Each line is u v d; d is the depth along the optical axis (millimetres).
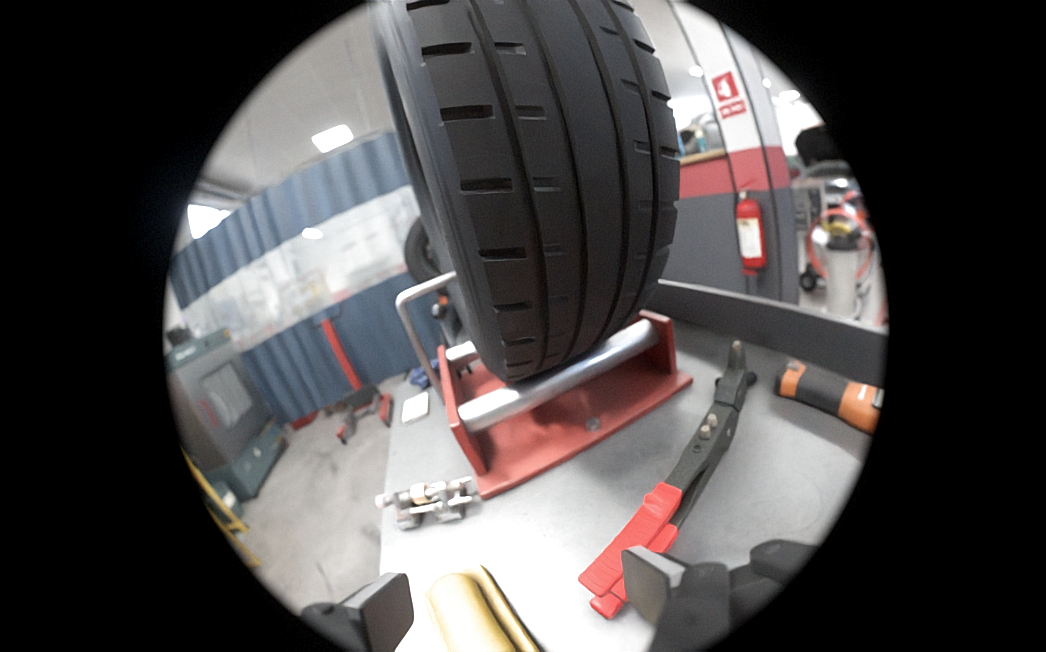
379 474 1773
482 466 352
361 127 4138
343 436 2257
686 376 405
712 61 1006
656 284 277
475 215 157
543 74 127
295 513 1495
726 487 233
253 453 1916
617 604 164
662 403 388
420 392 679
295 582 956
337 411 2998
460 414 358
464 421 354
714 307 487
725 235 1647
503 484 334
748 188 1265
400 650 159
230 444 1642
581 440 366
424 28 104
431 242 623
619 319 295
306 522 1404
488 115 132
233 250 2104
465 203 157
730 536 186
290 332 2570
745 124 1073
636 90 149
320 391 2815
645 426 363
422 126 140
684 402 374
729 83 1006
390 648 51
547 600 195
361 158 2393
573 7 122
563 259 191
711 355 445
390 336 2951
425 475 401
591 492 298
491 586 206
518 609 192
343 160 2337
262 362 2476
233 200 3392
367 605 51
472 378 637
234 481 1589
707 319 516
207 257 2001
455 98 122
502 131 136
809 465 199
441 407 583
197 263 1965
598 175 165
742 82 938
